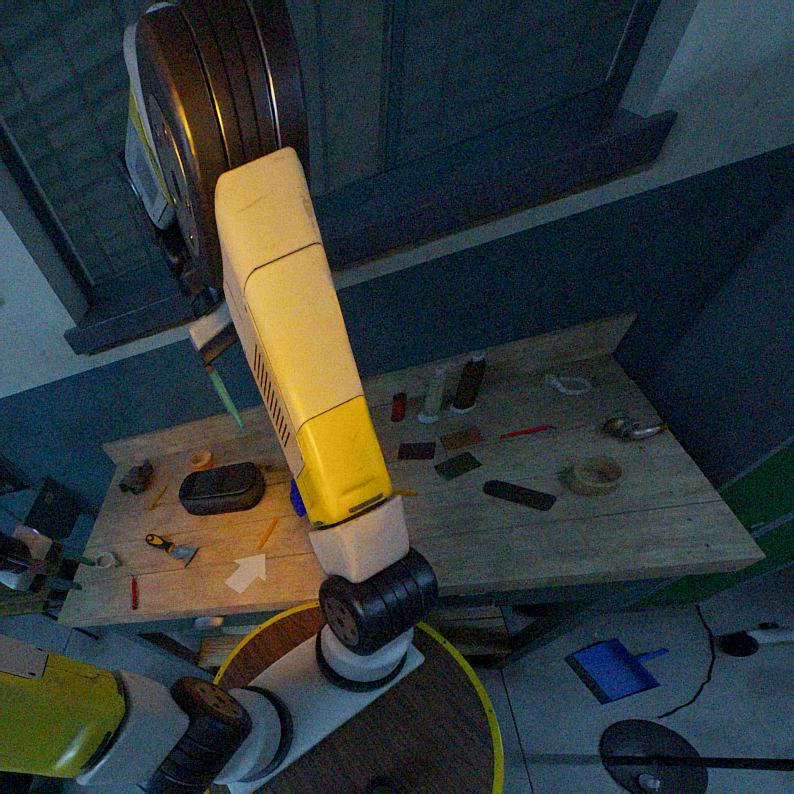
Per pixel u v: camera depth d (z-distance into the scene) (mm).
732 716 1065
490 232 590
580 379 728
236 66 166
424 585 315
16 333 752
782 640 1058
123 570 846
